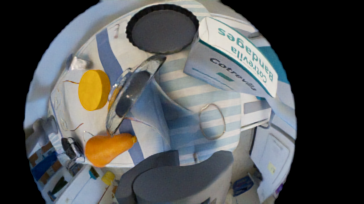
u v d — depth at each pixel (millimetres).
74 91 161
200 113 138
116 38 106
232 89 79
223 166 54
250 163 1122
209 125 146
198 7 56
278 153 336
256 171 1110
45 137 175
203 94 130
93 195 1288
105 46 114
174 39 100
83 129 200
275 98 64
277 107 62
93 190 1354
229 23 66
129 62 125
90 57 124
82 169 1328
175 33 95
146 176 64
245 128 154
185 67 87
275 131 422
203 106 137
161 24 89
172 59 117
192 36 93
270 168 430
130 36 98
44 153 1791
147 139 174
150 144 177
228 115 133
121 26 94
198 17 71
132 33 101
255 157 821
